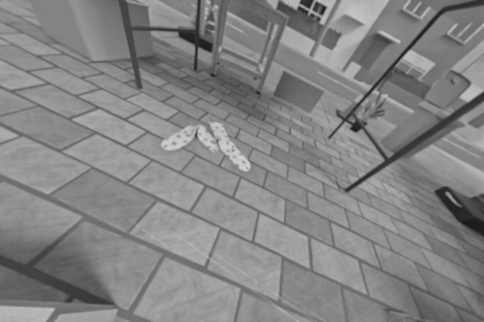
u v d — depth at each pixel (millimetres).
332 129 1291
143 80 754
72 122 459
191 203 423
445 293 536
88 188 359
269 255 404
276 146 789
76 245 290
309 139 988
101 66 704
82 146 421
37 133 400
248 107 983
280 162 704
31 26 714
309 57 7186
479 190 1717
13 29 654
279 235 456
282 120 1037
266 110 1052
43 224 292
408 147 525
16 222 281
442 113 1154
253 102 1064
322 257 458
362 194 773
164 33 1400
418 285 517
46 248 274
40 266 258
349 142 1229
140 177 421
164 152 506
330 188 710
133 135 509
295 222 509
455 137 7555
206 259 350
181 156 520
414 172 1312
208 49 1498
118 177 401
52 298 240
